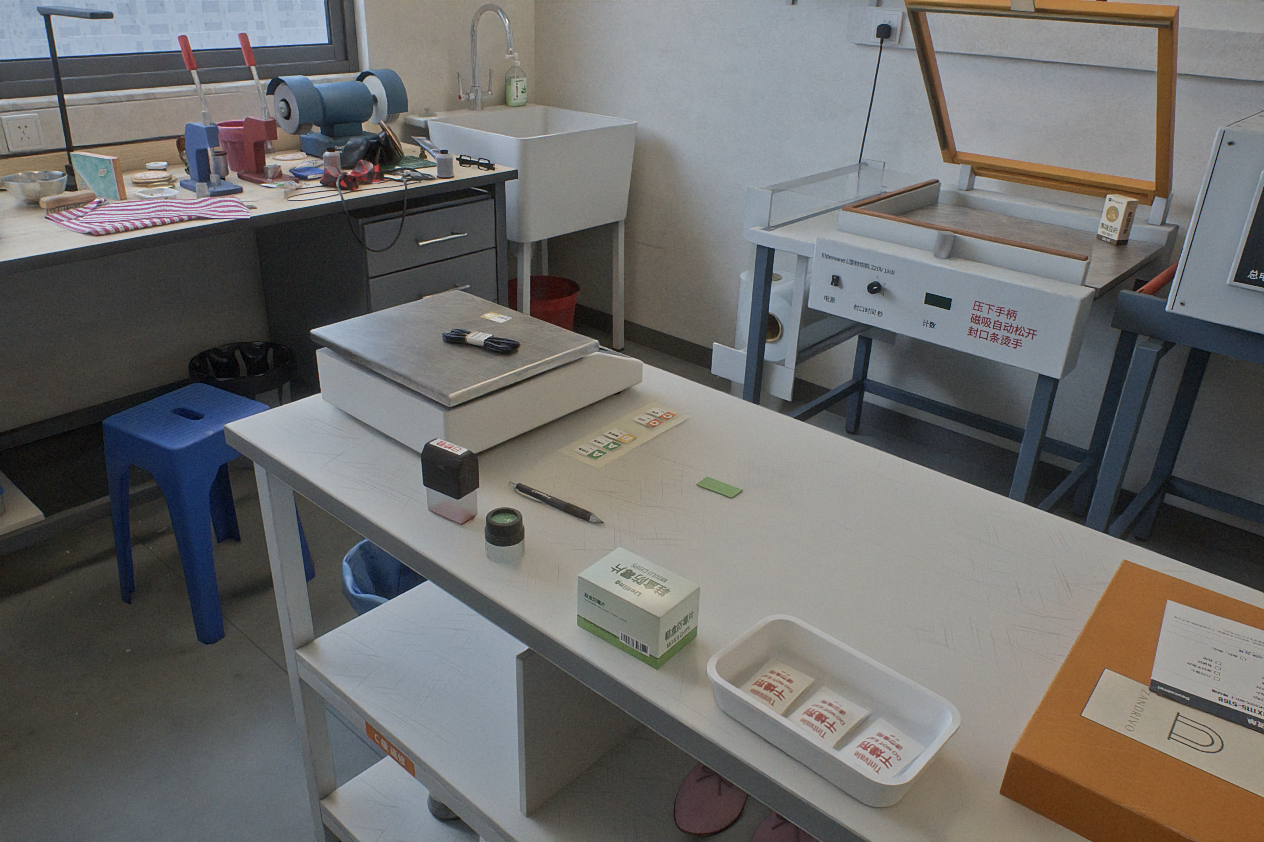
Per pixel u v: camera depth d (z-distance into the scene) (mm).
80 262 2632
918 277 2036
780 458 1206
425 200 2697
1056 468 2733
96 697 1892
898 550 1024
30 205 2231
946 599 946
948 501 1121
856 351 2945
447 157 2608
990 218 2404
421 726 1257
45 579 2237
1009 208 2460
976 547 1033
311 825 1633
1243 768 694
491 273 2877
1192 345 1807
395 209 2594
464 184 2649
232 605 2172
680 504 1097
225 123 2640
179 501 1926
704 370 3498
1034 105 2469
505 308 1359
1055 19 1941
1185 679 780
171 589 2218
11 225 2082
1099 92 2357
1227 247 1656
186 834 1607
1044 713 741
